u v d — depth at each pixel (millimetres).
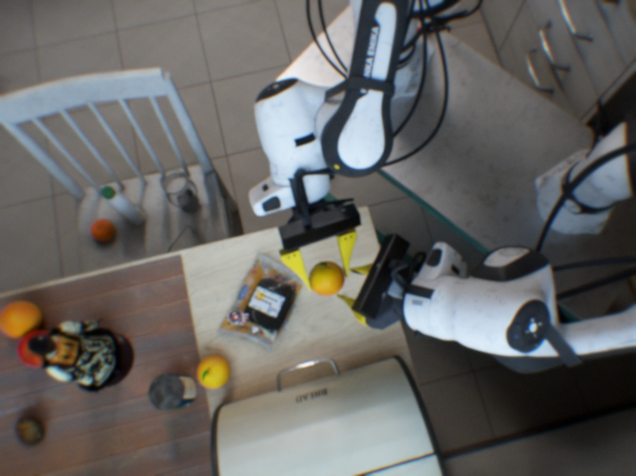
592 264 762
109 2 2238
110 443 1065
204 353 1115
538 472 1223
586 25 1437
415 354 1838
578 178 695
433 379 1815
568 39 1533
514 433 1745
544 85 1723
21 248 1946
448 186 1276
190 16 2217
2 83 2133
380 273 743
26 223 1972
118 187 1522
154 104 1247
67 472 1051
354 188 2005
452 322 687
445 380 1814
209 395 1092
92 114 2093
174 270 1162
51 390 1094
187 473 1050
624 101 1466
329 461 892
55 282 1157
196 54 2166
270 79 2134
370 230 1187
